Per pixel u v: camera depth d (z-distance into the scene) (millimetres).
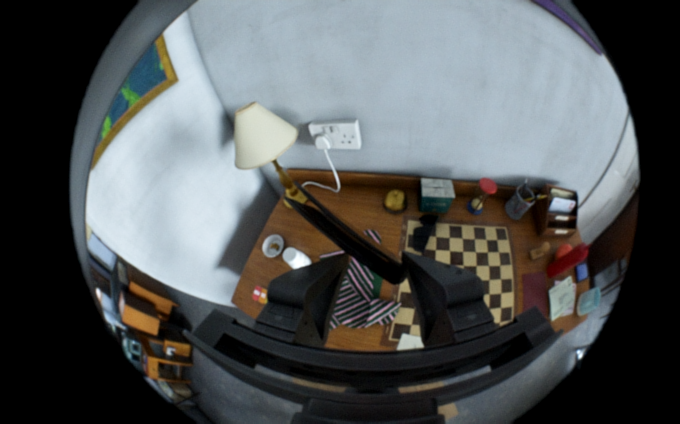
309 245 524
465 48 241
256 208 787
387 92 384
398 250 470
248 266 490
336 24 272
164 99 270
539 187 418
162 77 227
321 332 75
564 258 208
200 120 438
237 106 510
